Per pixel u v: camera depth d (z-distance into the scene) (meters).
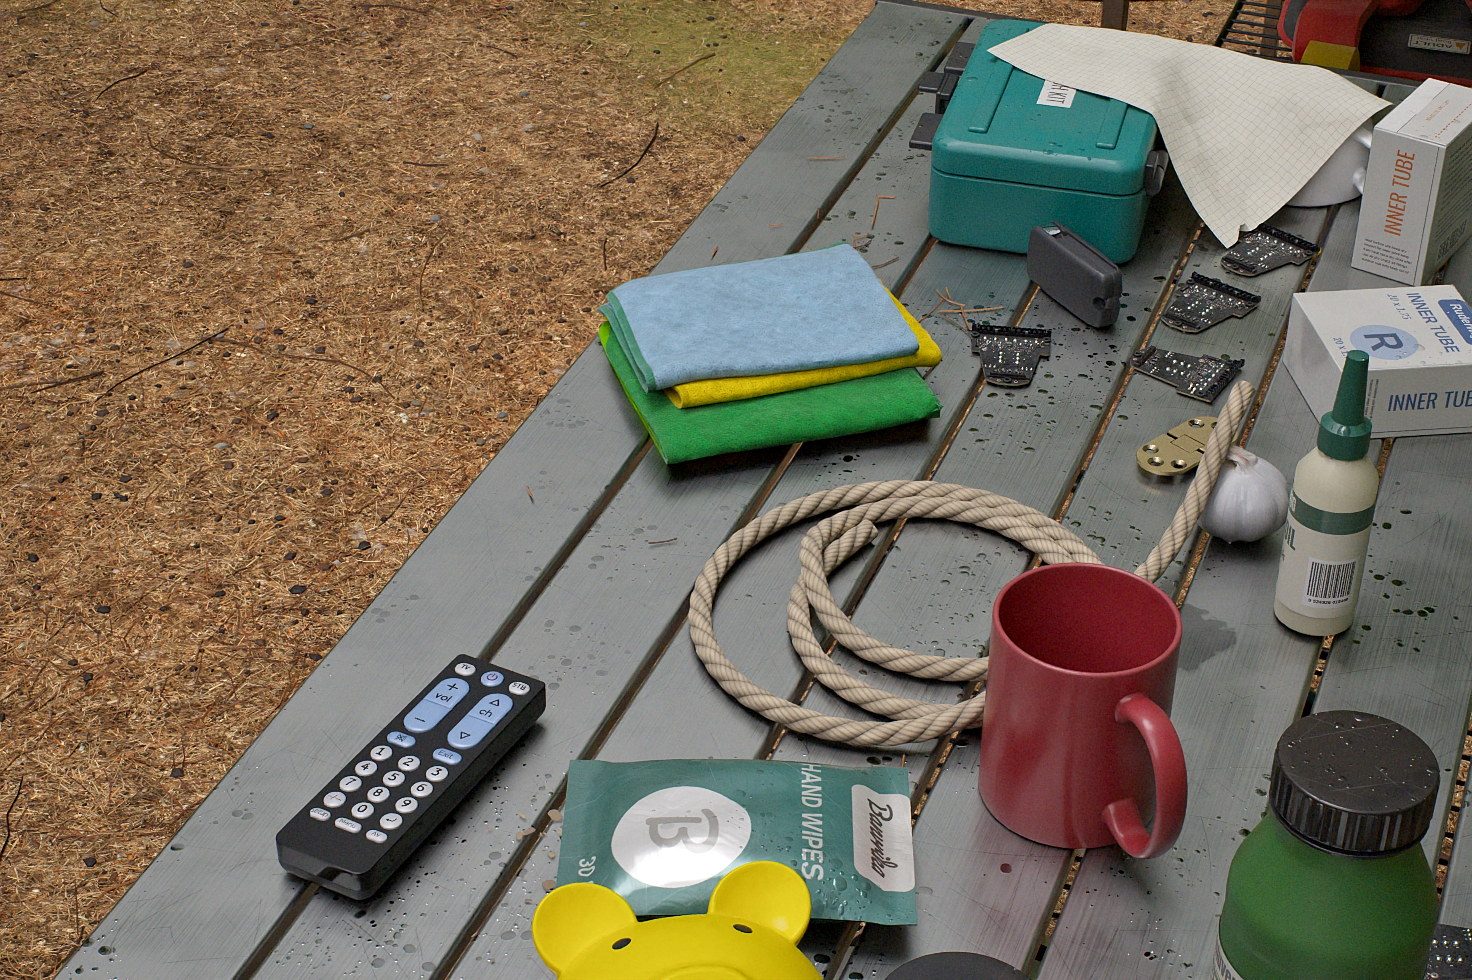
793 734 1.155
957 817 1.109
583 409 1.385
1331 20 2.839
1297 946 0.842
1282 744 0.842
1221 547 1.282
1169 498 1.319
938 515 1.295
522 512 1.302
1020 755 1.075
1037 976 1.029
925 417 1.357
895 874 1.051
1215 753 1.147
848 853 1.047
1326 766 0.833
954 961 0.756
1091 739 1.056
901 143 1.663
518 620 1.238
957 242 1.541
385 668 1.193
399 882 1.071
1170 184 1.617
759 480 1.329
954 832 1.101
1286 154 1.574
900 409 1.354
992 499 1.297
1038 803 1.083
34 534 2.557
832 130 1.678
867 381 1.375
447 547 1.275
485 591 1.244
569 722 1.161
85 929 2.086
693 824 1.052
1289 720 1.167
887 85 1.737
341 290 2.978
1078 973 1.030
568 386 1.405
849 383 1.373
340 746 1.145
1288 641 1.217
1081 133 1.520
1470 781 1.133
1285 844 0.844
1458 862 1.088
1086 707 1.047
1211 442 1.261
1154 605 1.091
